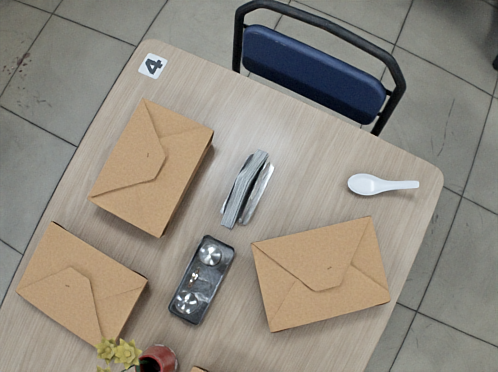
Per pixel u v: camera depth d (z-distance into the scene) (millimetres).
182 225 939
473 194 1713
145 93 1000
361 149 971
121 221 941
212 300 907
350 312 900
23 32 1880
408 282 1645
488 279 1642
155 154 884
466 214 1697
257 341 889
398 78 920
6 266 1659
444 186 1721
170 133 906
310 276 836
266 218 941
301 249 856
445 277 1647
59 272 836
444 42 1855
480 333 1598
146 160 884
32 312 899
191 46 1848
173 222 940
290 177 959
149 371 849
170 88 1002
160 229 872
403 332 1606
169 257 925
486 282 1639
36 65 1841
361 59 1833
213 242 930
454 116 1782
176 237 934
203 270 919
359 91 1002
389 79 1815
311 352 884
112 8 1895
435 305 1625
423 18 1880
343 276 833
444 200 1709
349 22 1871
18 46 1865
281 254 853
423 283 1643
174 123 915
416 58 1836
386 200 948
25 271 855
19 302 903
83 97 1805
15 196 1719
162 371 781
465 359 1577
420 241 929
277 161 966
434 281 1644
